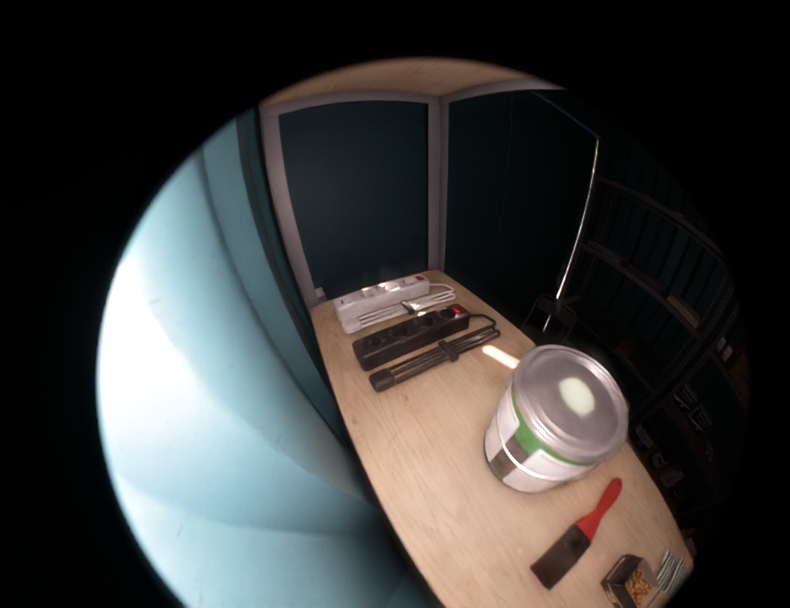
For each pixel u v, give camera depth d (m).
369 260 0.943
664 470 1.182
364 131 0.452
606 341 1.389
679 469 0.985
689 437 0.824
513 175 0.843
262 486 0.093
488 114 0.491
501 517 0.265
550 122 0.530
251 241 0.191
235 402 0.078
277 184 0.284
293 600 0.068
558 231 1.335
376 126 0.449
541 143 0.673
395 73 0.107
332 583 0.119
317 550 0.136
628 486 0.262
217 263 0.081
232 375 0.083
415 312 0.538
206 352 0.063
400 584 0.272
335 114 0.339
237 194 0.133
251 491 0.084
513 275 1.503
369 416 0.366
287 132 0.317
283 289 0.319
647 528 0.203
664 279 0.930
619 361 1.685
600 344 1.839
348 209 0.708
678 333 0.993
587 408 0.192
